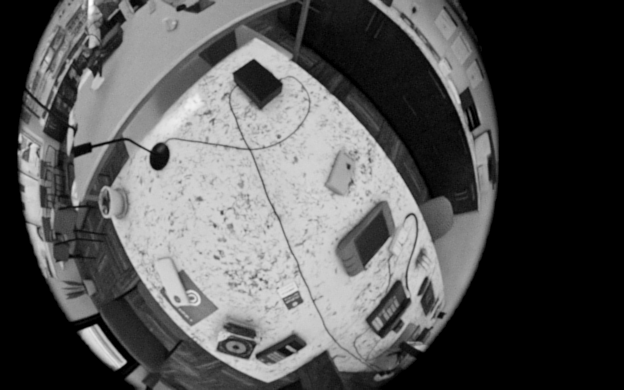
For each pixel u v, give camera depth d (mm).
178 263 344
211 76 510
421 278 251
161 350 264
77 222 567
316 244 359
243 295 322
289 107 469
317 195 396
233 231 374
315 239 363
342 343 232
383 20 609
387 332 161
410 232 336
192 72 1165
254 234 372
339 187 377
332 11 937
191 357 608
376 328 206
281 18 1661
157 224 373
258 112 465
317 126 451
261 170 417
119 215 367
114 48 512
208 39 479
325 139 439
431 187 937
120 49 513
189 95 490
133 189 401
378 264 322
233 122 457
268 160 424
